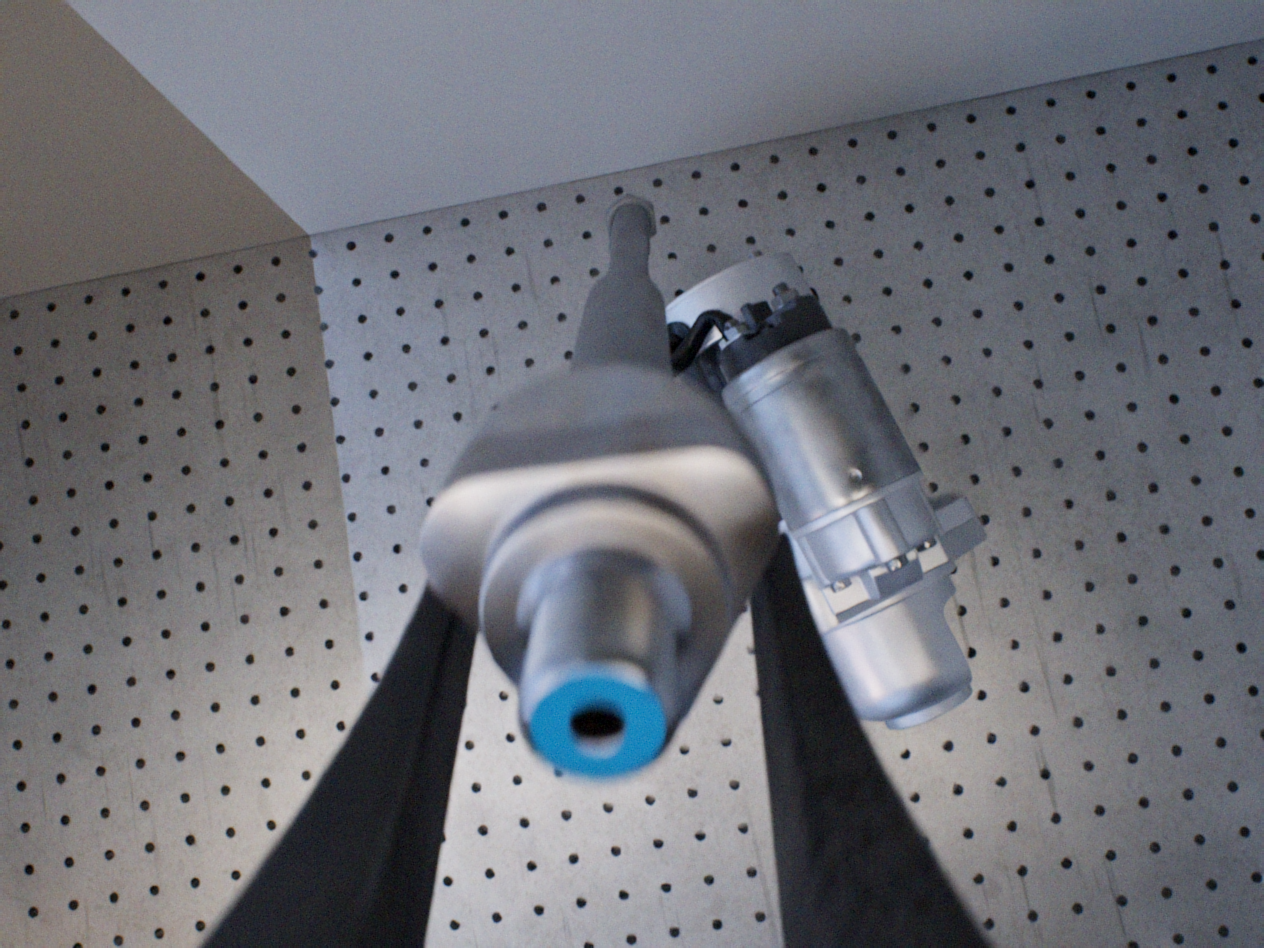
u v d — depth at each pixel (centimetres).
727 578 8.7
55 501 61.7
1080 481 57.9
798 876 8.4
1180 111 60.7
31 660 60.5
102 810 59.2
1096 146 60.6
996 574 57.5
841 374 43.2
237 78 45.2
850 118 60.9
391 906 7.5
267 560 60.4
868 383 44.0
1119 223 59.8
